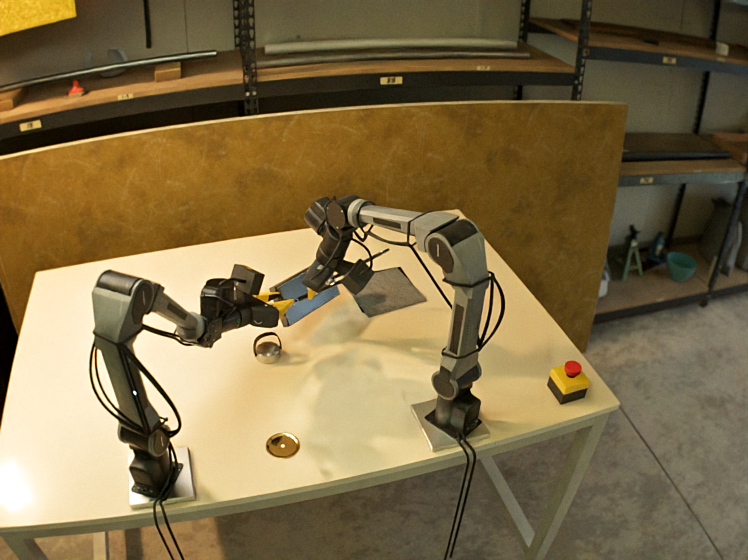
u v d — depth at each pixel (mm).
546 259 2469
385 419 1262
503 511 1879
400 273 1701
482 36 2460
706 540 1892
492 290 1052
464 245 1003
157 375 1353
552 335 1491
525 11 2374
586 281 2588
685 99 2894
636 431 2396
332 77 1907
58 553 1845
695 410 2466
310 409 1283
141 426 980
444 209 2233
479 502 2126
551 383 1319
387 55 2001
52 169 1782
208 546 1946
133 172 1870
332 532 2021
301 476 1135
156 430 993
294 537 1998
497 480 1945
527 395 1318
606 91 2760
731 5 2597
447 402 1178
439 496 2153
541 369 1388
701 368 2698
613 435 2374
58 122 1733
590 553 1911
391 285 1653
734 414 2426
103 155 1813
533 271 2482
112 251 1982
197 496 1083
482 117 2085
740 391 2549
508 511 1840
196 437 1206
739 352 2789
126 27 2067
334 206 1194
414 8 2322
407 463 1165
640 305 2950
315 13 2241
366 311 1558
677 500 2066
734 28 2688
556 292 2572
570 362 1289
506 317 1550
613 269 3191
